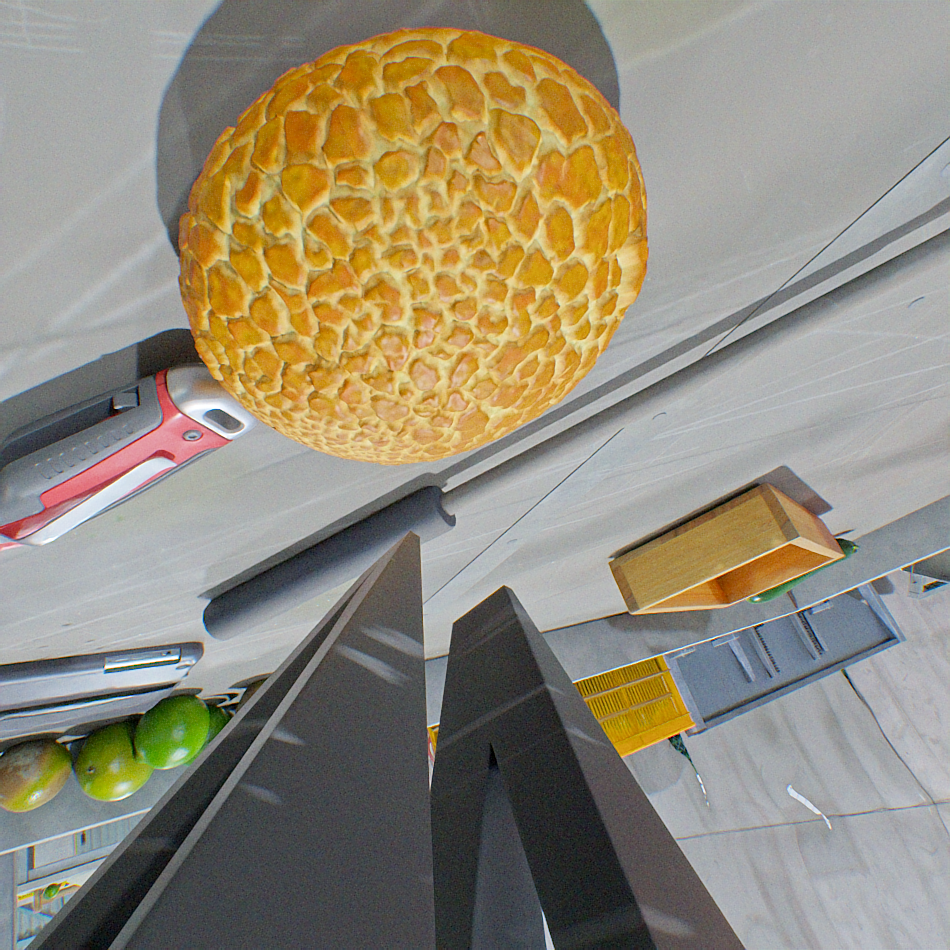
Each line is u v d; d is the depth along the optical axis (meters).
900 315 0.293
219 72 0.109
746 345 0.239
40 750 0.464
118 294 0.143
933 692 2.930
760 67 0.144
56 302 0.140
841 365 0.325
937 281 0.273
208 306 0.117
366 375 0.117
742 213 0.189
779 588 0.872
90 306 0.144
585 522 0.427
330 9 0.106
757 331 0.240
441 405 0.124
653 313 0.223
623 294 0.135
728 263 0.210
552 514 0.386
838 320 0.276
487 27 0.117
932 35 0.151
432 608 0.501
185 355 0.167
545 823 0.058
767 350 0.239
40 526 0.179
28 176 0.114
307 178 0.097
